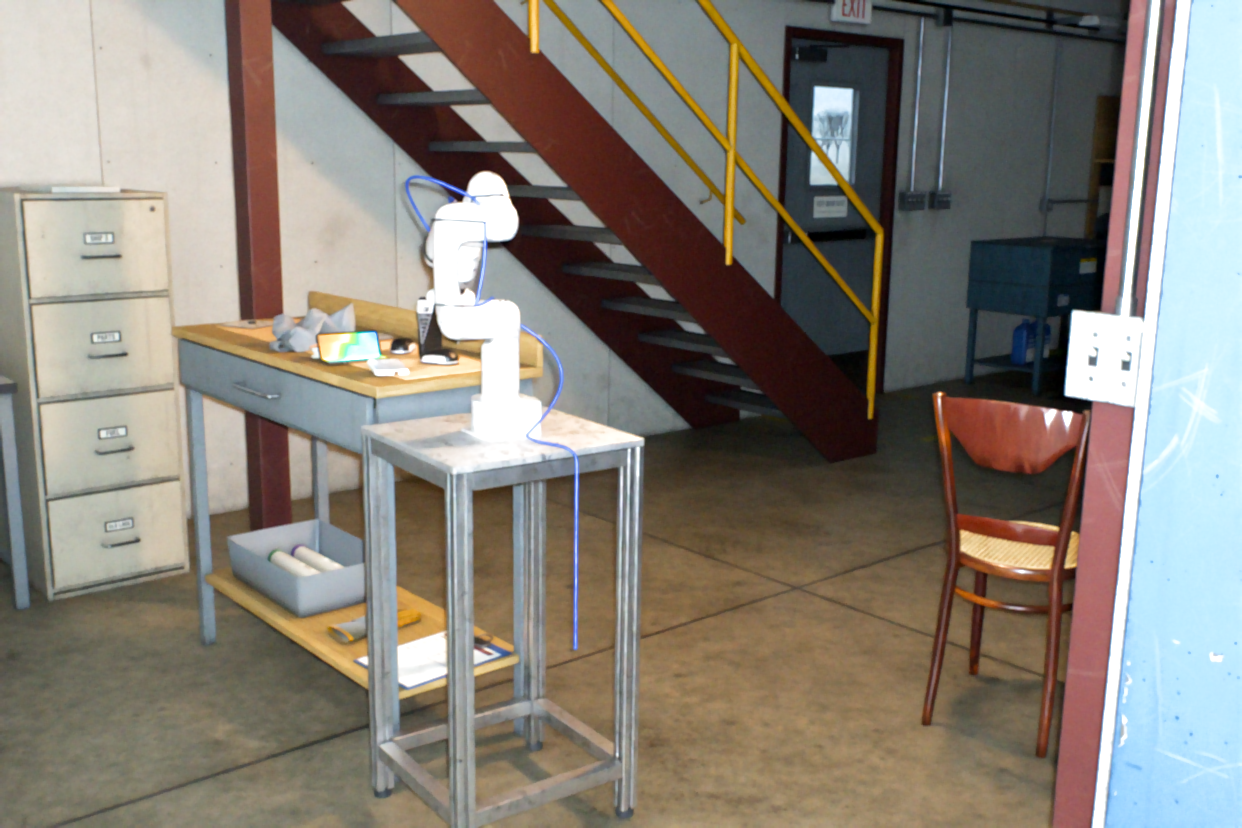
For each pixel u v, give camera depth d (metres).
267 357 3.049
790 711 3.295
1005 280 7.820
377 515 2.684
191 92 4.650
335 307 3.652
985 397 7.688
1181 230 1.318
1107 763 1.463
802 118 6.959
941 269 7.964
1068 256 7.697
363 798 2.820
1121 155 1.626
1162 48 1.569
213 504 4.978
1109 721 1.455
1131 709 1.429
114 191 4.011
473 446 2.495
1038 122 8.417
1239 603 1.320
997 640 3.803
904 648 3.730
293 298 5.058
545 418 2.769
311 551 3.681
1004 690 3.445
